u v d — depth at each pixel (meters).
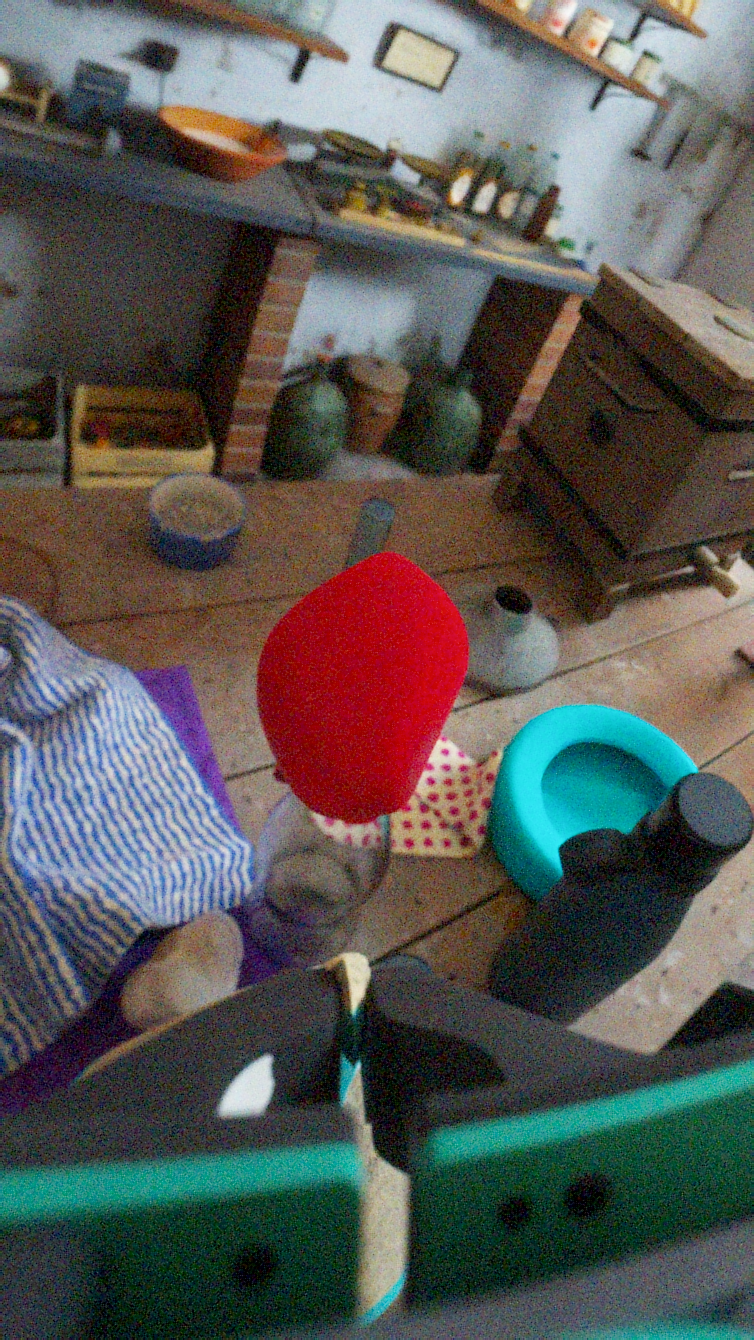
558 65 1.933
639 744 0.542
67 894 0.209
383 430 1.947
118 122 0.984
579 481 0.726
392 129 1.670
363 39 1.456
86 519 0.418
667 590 0.852
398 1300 0.162
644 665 0.700
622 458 0.692
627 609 0.772
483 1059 0.058
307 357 1.874
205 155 1.053
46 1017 0.169
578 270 2.016
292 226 1.221
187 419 1.509
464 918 0.358
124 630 0.373
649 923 0.268
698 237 2.942
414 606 0.256
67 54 0.967
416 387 2.283
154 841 0.276
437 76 1.660
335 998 0.066
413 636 0.252
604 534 0.699
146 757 0.312
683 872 0.259
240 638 0.437
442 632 0.267
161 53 1.095
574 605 0.726
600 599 0.701
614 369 0.705
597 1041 0.064
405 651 0.247
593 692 0.623
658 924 0.269
